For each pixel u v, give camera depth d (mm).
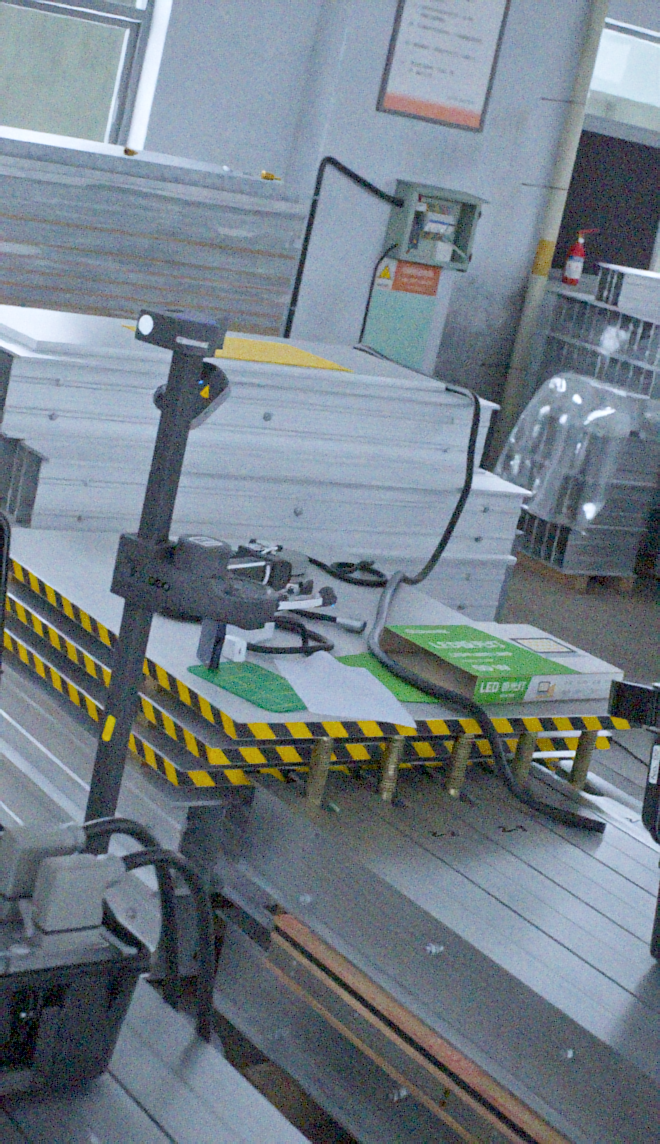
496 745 3592
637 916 3220
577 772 3836
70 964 2107
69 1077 2177
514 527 5310
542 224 9335
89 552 4220
